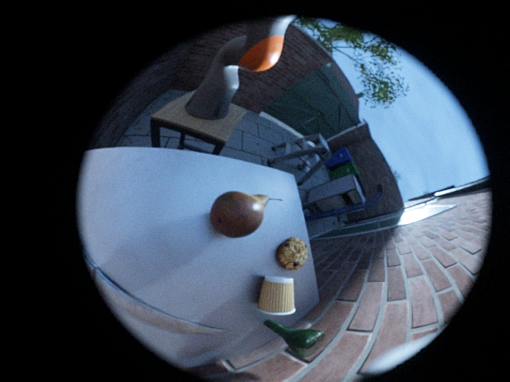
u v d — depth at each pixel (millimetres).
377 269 324
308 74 938
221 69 142
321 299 265
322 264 588
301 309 200
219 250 144
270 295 132
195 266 111
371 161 2881
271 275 188
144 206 79
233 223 113
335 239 1247
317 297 252
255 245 188
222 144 403
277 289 138
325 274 447
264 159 1554
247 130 1480
